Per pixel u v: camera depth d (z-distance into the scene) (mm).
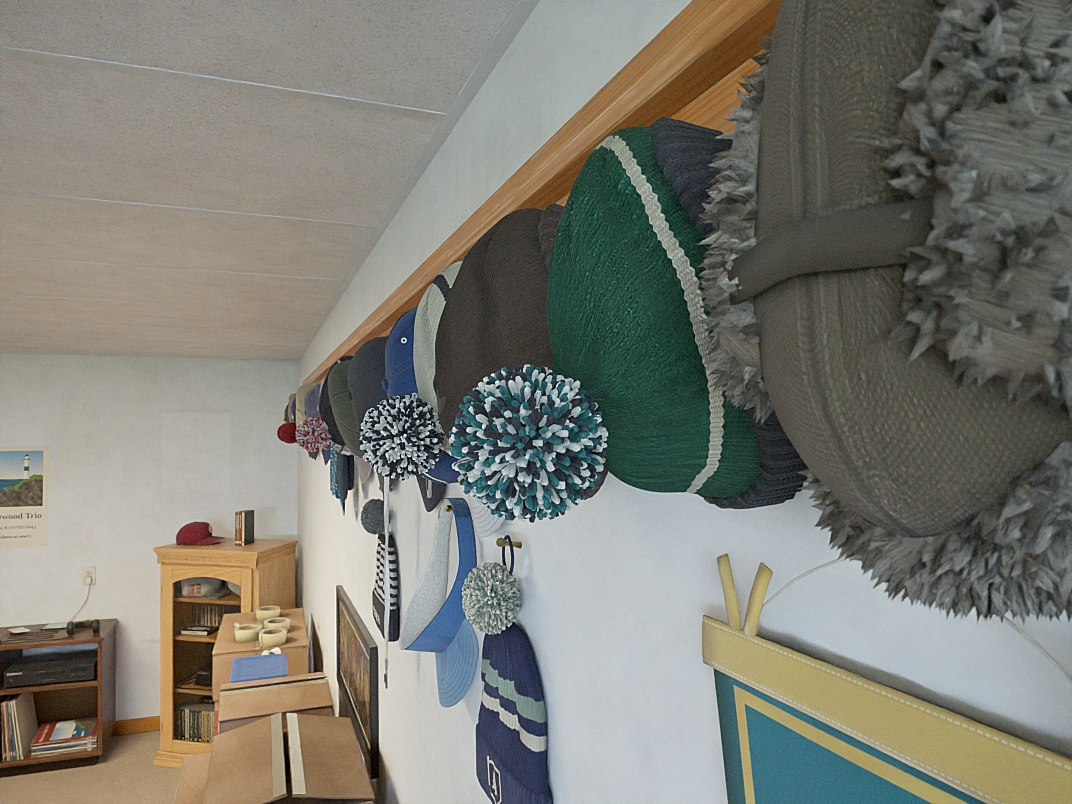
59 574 4083
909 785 299
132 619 4217
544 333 477
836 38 179
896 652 326
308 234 1658
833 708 336
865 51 172
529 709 703
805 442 201
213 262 1921
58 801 3371
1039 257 141
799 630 385
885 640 332
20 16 762
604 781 595
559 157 574
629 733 557
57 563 4081
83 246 1735
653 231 348
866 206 171
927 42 163
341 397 1386
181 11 764
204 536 3938
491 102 902
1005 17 147
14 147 1121
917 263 162
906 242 160
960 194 147
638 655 546
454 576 1040
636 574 550
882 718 309
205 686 3883
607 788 589
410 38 828
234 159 1193
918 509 186
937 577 194
